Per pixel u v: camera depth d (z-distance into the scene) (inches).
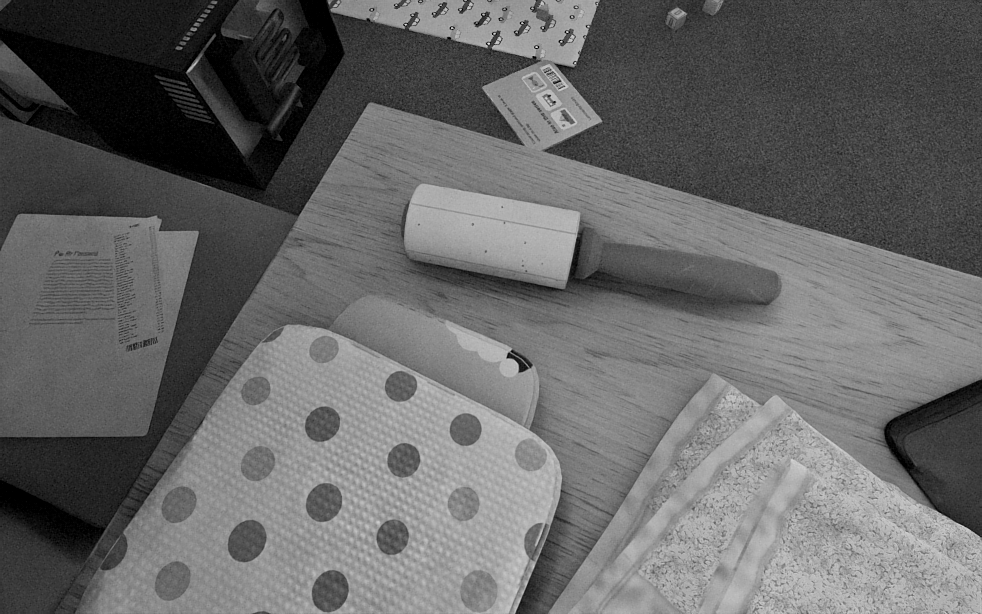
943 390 11.96
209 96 45.58
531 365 11.38
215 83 45.84
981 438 11.05
